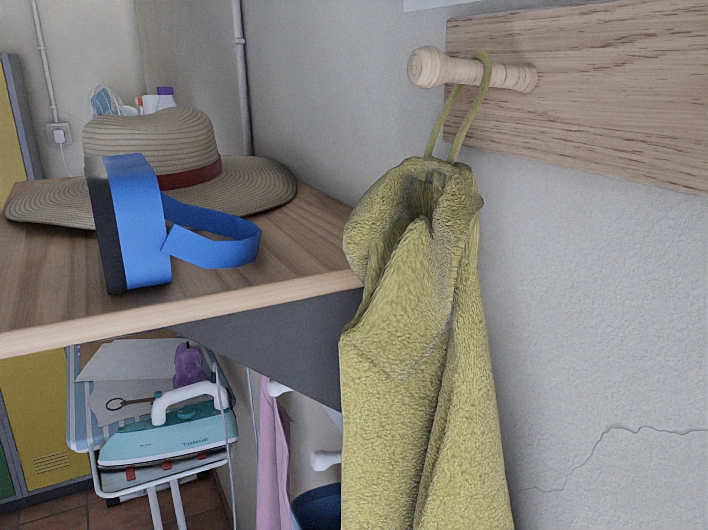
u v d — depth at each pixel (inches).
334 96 26.14
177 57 62.16
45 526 87.32
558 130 13.26
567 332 15.06
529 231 15.75
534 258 15.75
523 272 16.26
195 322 20.83
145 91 94.68
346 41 24.09
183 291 17.19
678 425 12.45
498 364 18.07
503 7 15.24
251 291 17.43
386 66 21.39
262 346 22.30
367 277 14.20
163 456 49.13
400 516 16.14
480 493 14.07
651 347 12.75
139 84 93.99
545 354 15.98
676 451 12.60
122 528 86.52
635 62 11.16
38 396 86.04
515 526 18.68
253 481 62.55
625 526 14.33
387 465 15.58
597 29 11.83
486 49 15.07
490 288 17.80
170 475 48.02
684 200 11.46
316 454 25.06
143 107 60.51
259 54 35.34
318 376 23.84
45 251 21.19
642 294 12.74
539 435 16.80
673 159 10.77
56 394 87.08
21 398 85.09
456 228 12.06
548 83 13.30
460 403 13.58
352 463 15.32
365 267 14.54
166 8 63.41
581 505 15.66
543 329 15.89
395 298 13.69
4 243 22.27
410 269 13.28
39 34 85.68
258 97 37.04
